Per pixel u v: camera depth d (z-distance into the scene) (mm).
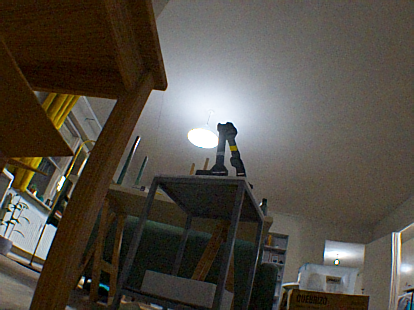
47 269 543
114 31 620
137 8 661
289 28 2447
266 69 2942
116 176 5683
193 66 3145
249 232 1935
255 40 2661
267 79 3058
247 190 1276
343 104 3065
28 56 890
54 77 892
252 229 1866
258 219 1541
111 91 835
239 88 3279
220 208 1590
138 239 1259
